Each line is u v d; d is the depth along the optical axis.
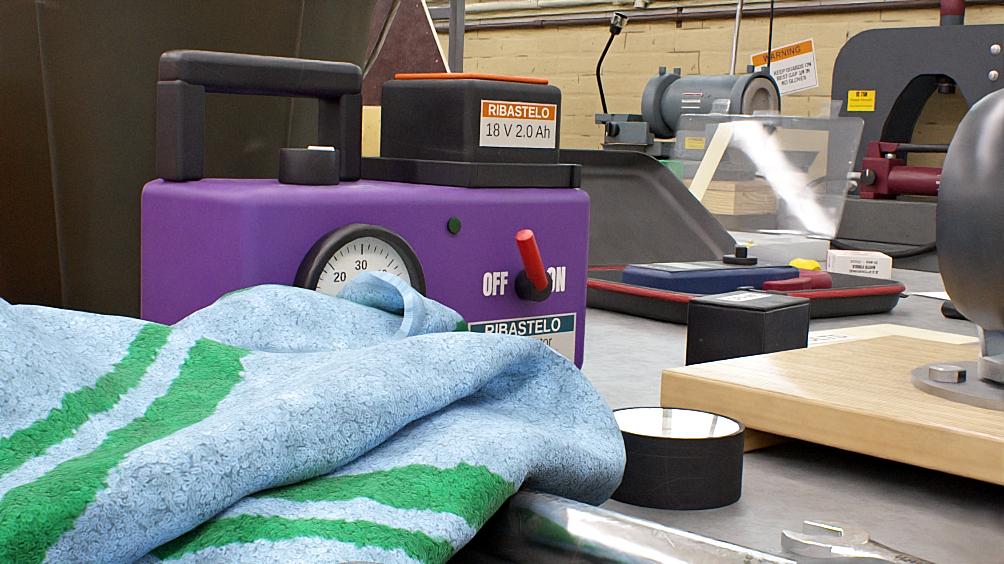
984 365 0.545
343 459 0.366
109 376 0.377
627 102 4.178
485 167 0.621
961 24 3.150
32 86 0.679
